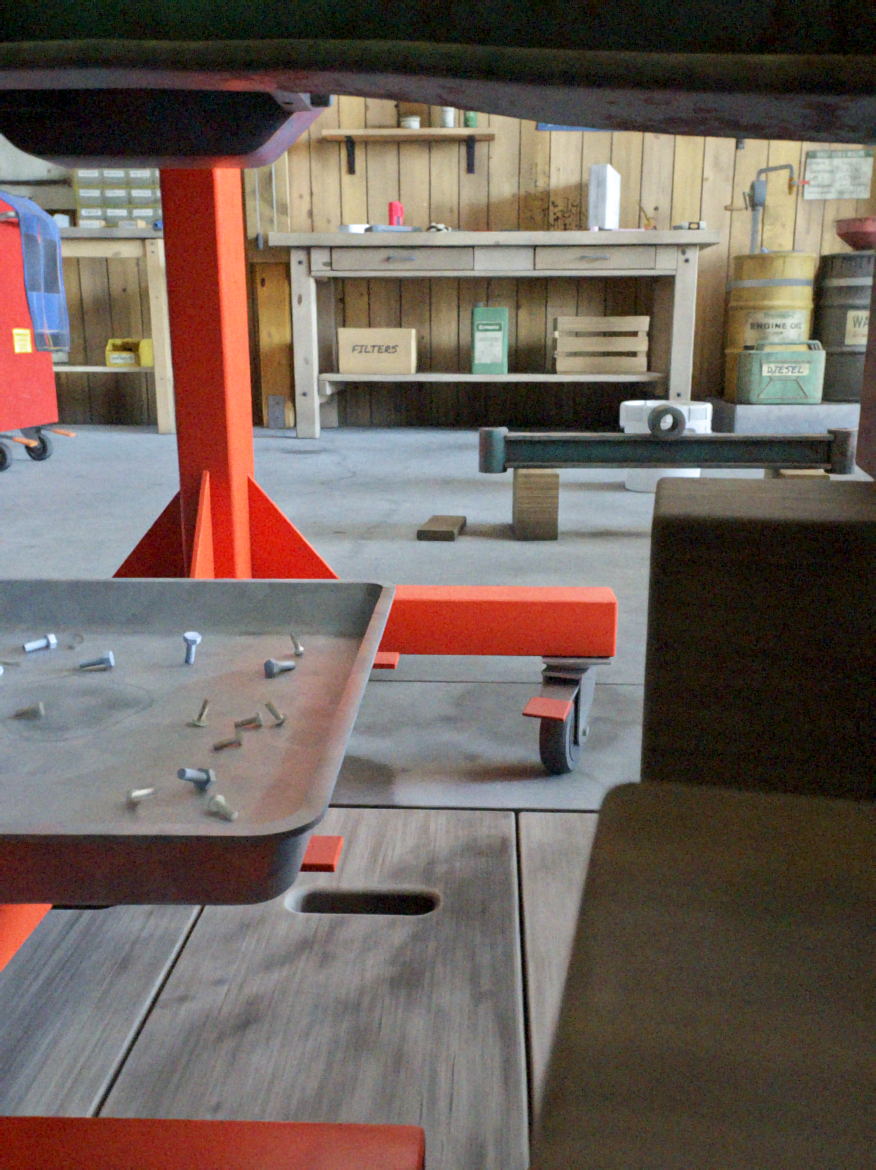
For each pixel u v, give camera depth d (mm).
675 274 4405
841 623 358
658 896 115
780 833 129
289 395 5149
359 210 5064
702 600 366
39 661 814
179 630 894
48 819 548
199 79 467
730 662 369
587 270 4405
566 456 2351
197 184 938
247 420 1048
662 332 5013
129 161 827
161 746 645
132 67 459
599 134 4937
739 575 361
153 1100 617
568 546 2238
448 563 2069
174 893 462
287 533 1060
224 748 641
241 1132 427
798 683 366
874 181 4934
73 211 5127
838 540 352
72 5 492
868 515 360
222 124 800
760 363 4459
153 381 5300
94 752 636
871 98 338
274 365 5116
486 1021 686
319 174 5034
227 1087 627
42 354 3683
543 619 1041
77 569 2015
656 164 4956
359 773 1070
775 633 363
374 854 905
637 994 98
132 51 455
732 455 2334
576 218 5028
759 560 359
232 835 439
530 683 1354
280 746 644
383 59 404
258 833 441
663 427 2938
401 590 1075
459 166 4998
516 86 382
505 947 768
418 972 738
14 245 3470
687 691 375
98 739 656
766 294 4627
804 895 115
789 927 109
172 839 440
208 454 995
